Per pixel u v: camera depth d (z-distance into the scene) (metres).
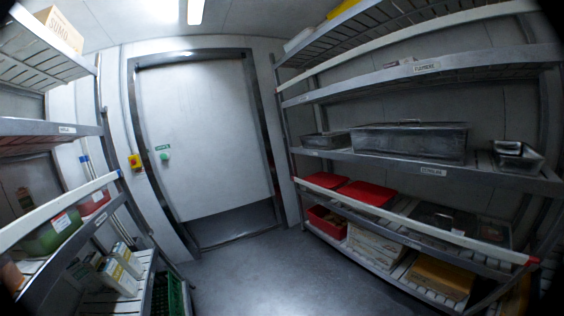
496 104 0.287
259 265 1.011
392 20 0.411
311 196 1.100
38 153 0.254
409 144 0.473
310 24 0.975
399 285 0.492
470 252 0.263
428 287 0.382
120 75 0.683
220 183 1.253
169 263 0.676
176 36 0.813
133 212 0.588
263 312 0.579
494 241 0.224
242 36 1.038
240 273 0.932
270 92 1.223
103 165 0.723
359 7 0.369
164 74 0.935
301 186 1.477
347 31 0.569
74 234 0.190
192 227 1.168
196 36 0.881
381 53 0.706
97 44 0.489
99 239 0.528
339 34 0.604
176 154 1.071
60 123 0.227
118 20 0.409
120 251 0.381
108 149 0.519
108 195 0.494
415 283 0.456
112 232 0.686
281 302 0.649
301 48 0.738
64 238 0.166
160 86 0.940
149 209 0.900
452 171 0.320
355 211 0.818
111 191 0.758
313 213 1.337
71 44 0.216
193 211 1.167
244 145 1.309
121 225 0.705
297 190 1.264
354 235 0.842
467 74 0.278
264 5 0.692
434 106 0.570
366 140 0.644
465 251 0.281
